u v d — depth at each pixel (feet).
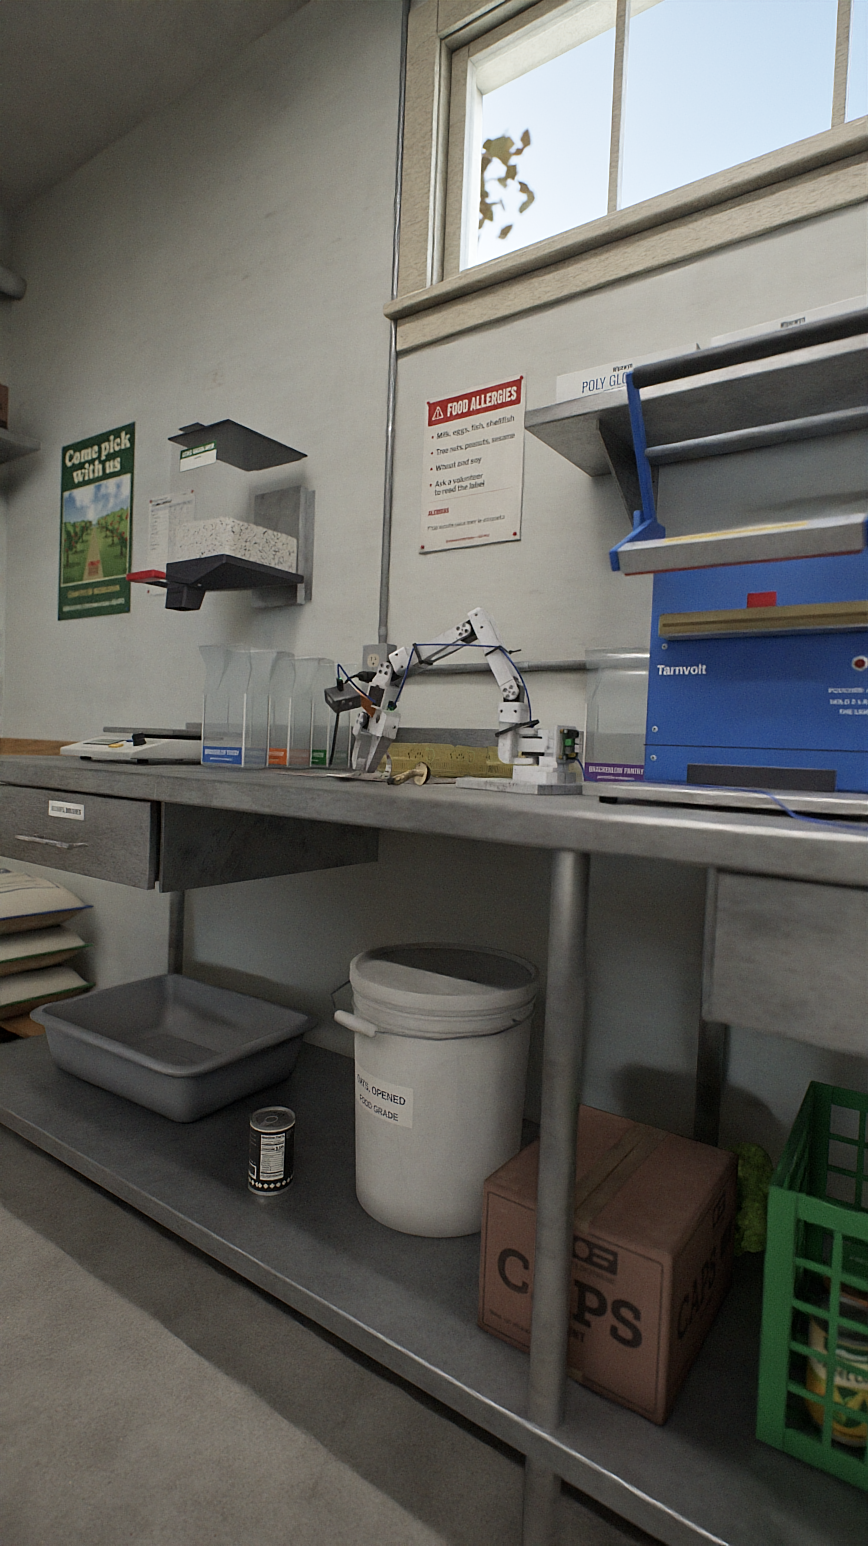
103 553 8.092
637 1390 2.818
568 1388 2.932
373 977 4.009
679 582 3.470
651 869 4.740
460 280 5.352
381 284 5.947
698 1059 4.309
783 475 4.300
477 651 5.458
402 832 5.848
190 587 5.699
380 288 5.953
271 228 6.643
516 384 5.250
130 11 6.526
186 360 7.313
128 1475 3.313
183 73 7.114
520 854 5.265
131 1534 3.066
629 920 4.822
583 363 4.986
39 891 7.572
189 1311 4.274
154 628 7.614
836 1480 2.600
